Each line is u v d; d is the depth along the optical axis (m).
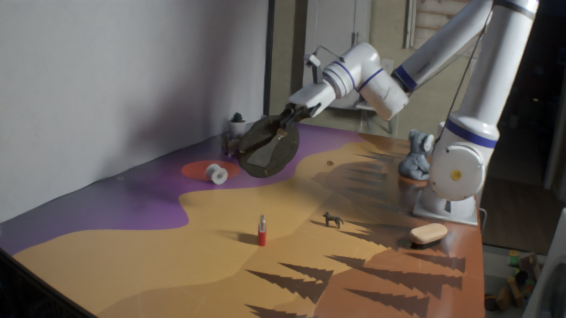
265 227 1.029
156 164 1.574
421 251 1.016
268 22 2.347
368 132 2.655
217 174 1.442
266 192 1.368
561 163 3.457
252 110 2.399
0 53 0.882
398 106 1.066
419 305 0.788
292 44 2.728
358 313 0.765
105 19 1.237
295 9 2.650
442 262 0.960
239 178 1.482
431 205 1.238
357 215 1.226
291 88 2.818
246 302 0.785
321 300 0.806
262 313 0.754
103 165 1.374
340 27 2.427
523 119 7.230
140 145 1.549
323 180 1.513
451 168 0.998
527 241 2.553
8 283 0.941
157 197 1.263
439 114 2.421
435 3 2.240
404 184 1.514
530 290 1.832
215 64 1.944
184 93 1.759
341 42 2.451
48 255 0.852
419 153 1.559
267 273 0.896
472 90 0.965
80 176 1.268
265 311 0.761
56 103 1.123
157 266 0.882
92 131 1.297
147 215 1.132
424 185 1.513
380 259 0.975
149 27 1.454
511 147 5.385
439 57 1.107
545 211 3.090
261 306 0.776
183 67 1.714
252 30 2.220
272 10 2.316
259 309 0.766
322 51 2.520
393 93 1.069
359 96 2.494
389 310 0.774
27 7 0.930
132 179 1.397
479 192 2.413
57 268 0.808
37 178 1.089
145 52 1.467
